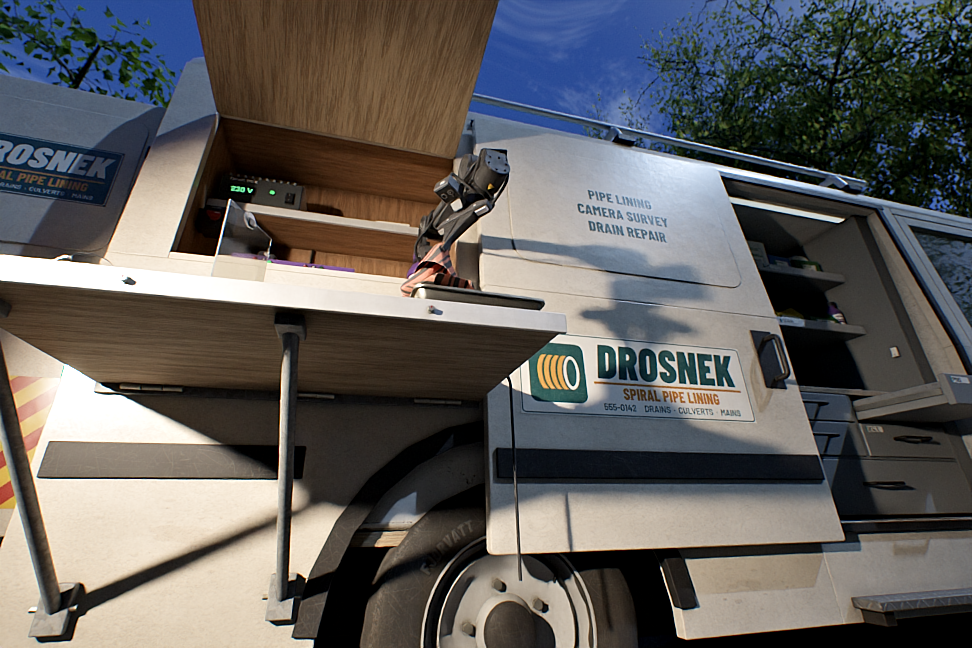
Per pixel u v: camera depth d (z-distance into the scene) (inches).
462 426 44.75
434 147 58.75
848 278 85.86
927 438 66.07
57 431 36.17
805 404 64.53
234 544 36.36
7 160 50.86
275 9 44.33
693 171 70.53
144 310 25.10
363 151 62.15
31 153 51.94
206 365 34.13
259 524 37.34
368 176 66.71
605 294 53.86
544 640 42.48
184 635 33.40
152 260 43.36
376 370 35.95
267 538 37.11
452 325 27.75
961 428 70.53
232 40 46.50
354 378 37.90
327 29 46.11
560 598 43.69
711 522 45.94
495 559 43.60
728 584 45.99
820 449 62.09
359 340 29.84
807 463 51.66
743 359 55.56
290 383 27.63
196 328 27.56
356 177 66.87
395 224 63.88
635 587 58.49
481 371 36.64
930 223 87.14
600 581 43.68
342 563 48.92
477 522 42.85
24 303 24.07
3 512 39.57
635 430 47.74
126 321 26.43
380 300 26.18
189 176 48.67
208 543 35.94
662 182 66.83
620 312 53.35
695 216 65.15
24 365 44.13
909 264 77.55
